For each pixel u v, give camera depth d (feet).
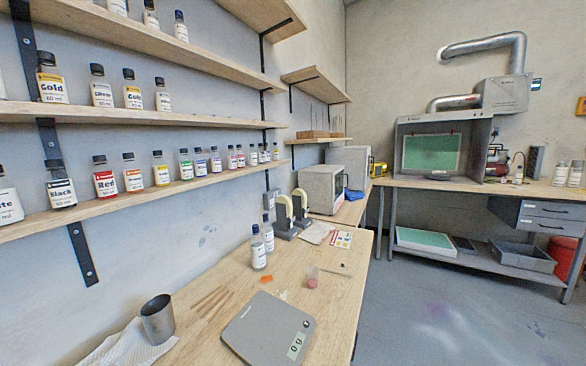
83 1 0.962
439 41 6.186
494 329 3.997
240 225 2.775
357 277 1.972
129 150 1.487
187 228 2.010
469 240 6.636
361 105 8.122
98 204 1.136
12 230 0.801
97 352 1.141
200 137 2.090
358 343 4.076
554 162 5.164
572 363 3.147
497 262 5.345
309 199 3.794
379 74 7.475
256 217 3.112
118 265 1.455
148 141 1.613
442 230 7.277
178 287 1.941
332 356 1.241
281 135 3.670
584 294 4.494
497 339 3.783
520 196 4.485
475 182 5.283
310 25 4.595
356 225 3.243
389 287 5.588
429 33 6.294
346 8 7.632
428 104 6.442
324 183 3.531
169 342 1.374
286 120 3.809
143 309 1.373
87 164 1.256
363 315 4.752
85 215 1.048
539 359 3.306
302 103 4.438
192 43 1.911
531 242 5.632
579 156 4.838
